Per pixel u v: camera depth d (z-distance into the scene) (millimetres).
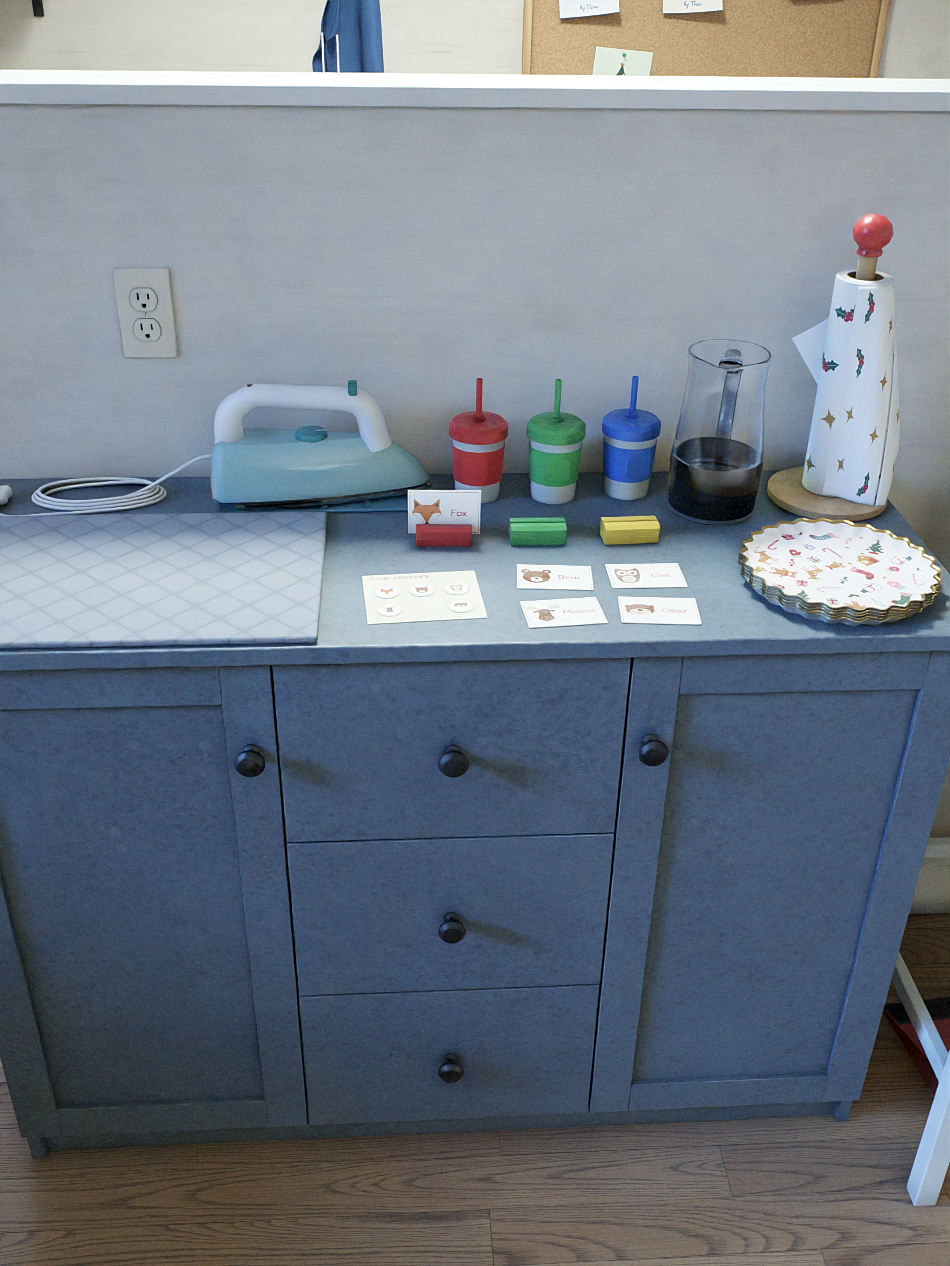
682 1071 1743
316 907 1528
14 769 1402
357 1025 1641
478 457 1594
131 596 1390
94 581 1418
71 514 1581
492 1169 1765
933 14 3028
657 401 1693
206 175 1504
